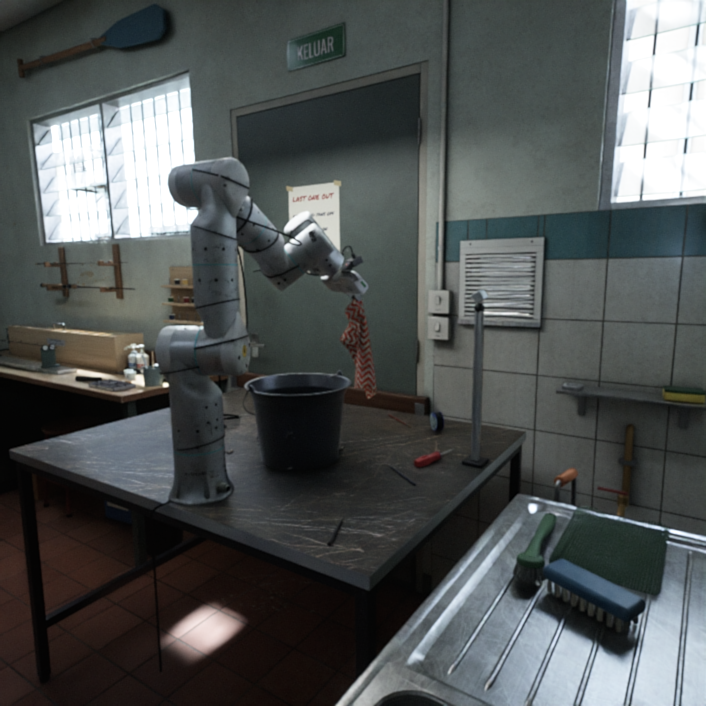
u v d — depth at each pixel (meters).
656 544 0.921
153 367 2.498
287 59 2.271
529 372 1.880
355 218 2.200
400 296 2.132
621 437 1.742
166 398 3.041
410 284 2.100
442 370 2.068
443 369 2.065
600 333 1.734
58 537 2.803
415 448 1.662
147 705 1.719
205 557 2.581
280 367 2.553
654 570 0.827
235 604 2.217
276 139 2.375
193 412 1.255
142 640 2.015
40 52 3.291
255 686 1.785
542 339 1.839
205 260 1.202
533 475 1.925
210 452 1.286
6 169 3.724
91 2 2.951
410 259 2.085
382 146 2.086
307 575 1.073
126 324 3.202
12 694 1.779
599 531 0.975
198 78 2.584
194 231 1.202
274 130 2.374
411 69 1.976
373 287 2.198
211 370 1.248
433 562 2.214
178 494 1.297
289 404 1.431
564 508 1.056
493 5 1.783
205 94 2.573
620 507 1.675
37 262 3.675
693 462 1.640
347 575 1.002
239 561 2.543
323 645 1.971
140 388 2.410
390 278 2.147
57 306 3.612
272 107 2.362
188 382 1.253
